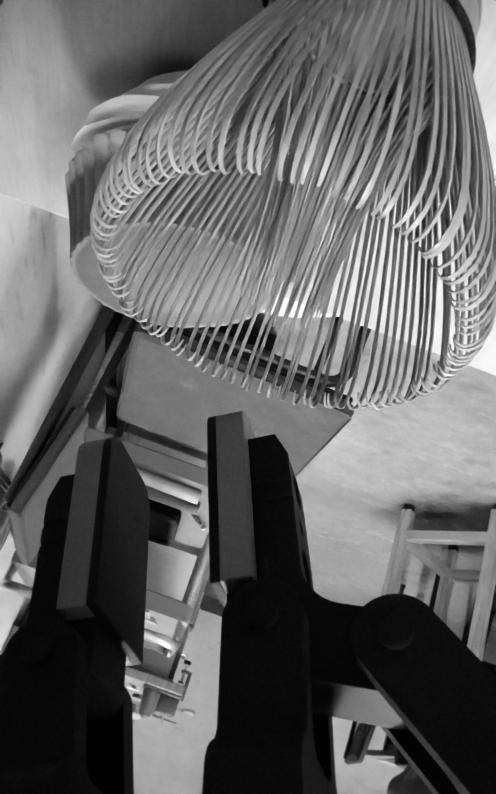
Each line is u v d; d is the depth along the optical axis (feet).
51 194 0.901
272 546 0.397
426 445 7.595
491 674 0.309
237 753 0.296
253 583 0.366
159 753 15.446
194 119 0.411
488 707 0.300
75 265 0.656
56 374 5.610
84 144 0.632
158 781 15.222
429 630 0.329
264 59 0.301
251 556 0.382
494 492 8.052
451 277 0.295
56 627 0.373
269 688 0.327
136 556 0.462
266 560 0.392
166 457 5.847
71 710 0.341
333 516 10.142
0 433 4.715
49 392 5.594
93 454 0.456
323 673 0.343
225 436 0.441
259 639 0.344
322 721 0.375
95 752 0.390
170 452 8.924
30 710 0.345
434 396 6.746
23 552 4.408
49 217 4.161
